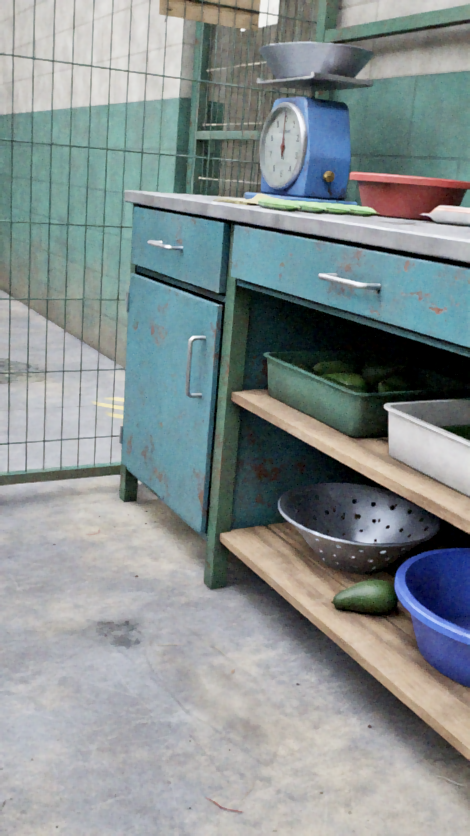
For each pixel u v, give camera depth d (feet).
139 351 7.330
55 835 3.981
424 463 4.611
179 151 11.281
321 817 4.238
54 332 15.747
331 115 6.793
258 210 5.404
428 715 4.382
